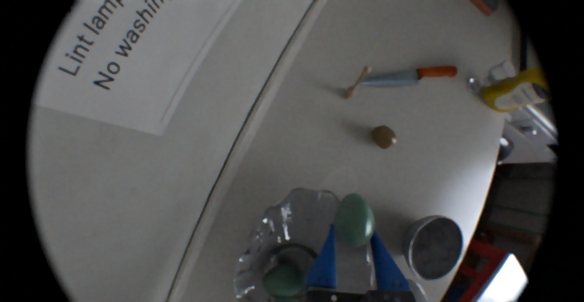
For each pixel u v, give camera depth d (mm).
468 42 375
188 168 208
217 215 352
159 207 180
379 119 362
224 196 346
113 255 131
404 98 365
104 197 107
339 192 353
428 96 365
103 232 114
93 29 60
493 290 363
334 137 361
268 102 345
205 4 115
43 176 63
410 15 381
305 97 367
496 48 374
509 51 374
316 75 371
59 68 54
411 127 360
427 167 354
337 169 356
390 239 344
